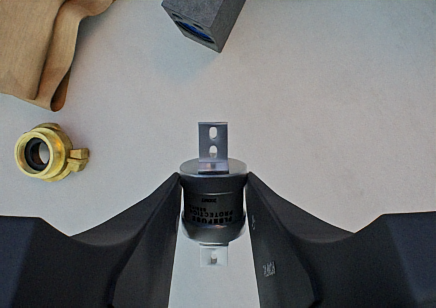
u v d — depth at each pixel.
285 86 0.233
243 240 0.243
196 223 0.135
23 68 0.211
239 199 0.137
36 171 0.222
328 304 0.055
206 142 0.135
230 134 0.238
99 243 0.063
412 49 0.224
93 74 0.243
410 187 0.231
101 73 0.242
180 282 0.250
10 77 0.212
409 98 0.227
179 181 0.142
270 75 0.233
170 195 0.117
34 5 0.211
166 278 0.116
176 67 0.238
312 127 0.233
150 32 0.237
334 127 0.232
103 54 0.241
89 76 0.243
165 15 0.236
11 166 0.254
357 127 0.231
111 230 0.079
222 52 0.234
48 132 0.225
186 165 0.140
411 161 0.230
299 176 0.237
